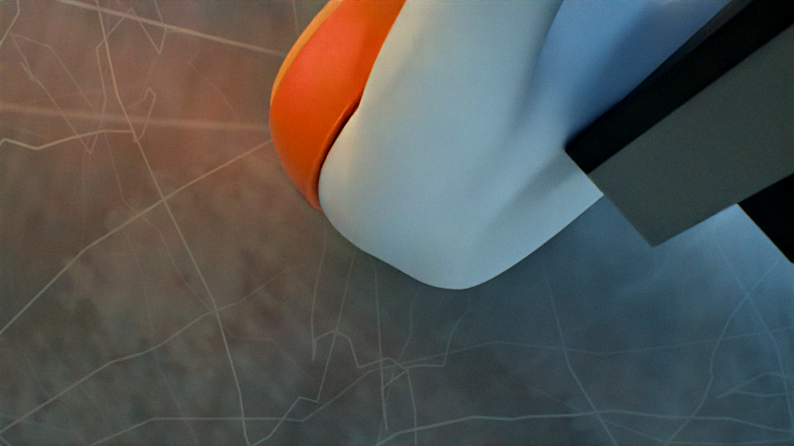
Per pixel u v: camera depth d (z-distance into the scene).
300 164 0.104
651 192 0.092
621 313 0.121
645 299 0.121
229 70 0.122
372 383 0.120
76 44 0.122
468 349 0.120
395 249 0.102
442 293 0.121
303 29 0.123
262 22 0.123
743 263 0.121
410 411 0.120
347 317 0.120
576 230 0.121
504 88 0.088
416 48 0.087
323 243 0.121
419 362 0.120
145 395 0.120
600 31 0.097
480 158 0.093
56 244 0.121
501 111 0.090
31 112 0.122
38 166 0.121
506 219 0.102
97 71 0.122
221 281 0.121
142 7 0.123
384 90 0.091
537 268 0.121
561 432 0.120
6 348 0.120
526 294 0.121
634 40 0.097
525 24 0.085
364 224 0.100
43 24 0.122
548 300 0.121
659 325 0.121
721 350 0.121
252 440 0.119
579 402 0.120
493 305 0.121
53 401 0.119
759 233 0.122
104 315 0.120
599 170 0.095
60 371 0.120
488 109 0.089
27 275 0.120
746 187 0.083
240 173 0.121
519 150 0.096
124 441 0.119
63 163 0.121
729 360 0.121
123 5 0.123
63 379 0.120
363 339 0.120
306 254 0.121
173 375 0.120
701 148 0.084
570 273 0.121
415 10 0.087
